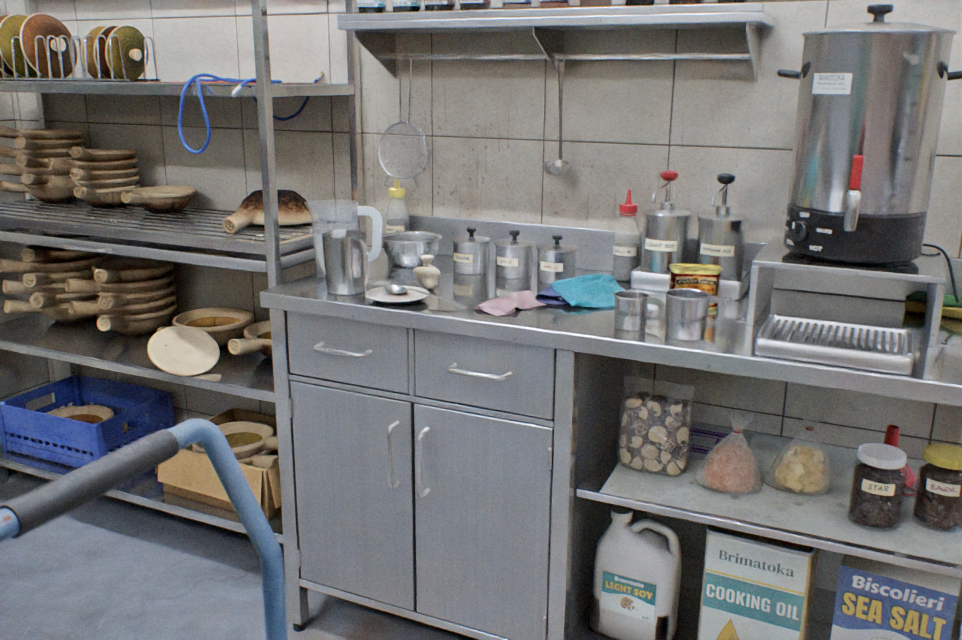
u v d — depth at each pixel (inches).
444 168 88.03
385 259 87.22
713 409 82.12
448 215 89.13
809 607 69.48
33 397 110.29
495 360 67.30
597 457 75.26
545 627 71.04
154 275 99.89
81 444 101.07
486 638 74.25
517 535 70.35
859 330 60.15
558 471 67.12
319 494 78.41
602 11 69.09
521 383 66.81
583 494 68.46
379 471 74.83
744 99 74.31
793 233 62.91
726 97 74.88
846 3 69.33
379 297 71.66
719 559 67.96
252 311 103.40
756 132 74.54
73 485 30.36
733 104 74.78
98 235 89.18
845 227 58.59
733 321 65.89
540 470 67.96
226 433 101.44
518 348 66.19
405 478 73.81
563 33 79.05
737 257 72.42
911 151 59.03
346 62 89.90
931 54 57.51
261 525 37.32
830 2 69.79
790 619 66.44
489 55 81.14
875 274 60.28
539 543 69.64
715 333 62.77
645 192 79.88
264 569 37.66
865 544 60.75
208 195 101.99
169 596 89.37
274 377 83.57
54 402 113.44
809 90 61.45
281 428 78.23
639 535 71.88
